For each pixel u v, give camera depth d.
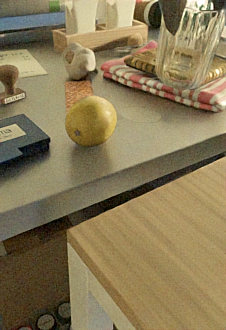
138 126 0.477
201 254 0.297
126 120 0.490
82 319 0.363
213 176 0.389
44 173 0.383
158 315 0.250
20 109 0.506
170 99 0.553
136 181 0.419
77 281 0.336
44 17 0.871
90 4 0.689
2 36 0.708
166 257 0.293
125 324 0.274
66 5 0.690
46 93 0.554
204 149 0.466
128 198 1.120
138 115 0.504
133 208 0.341
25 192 0.356
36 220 0.359
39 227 1.006
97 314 0.357
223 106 0.504
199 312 0.253
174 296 0.263
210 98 0.512
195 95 0.523
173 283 0.272
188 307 0.256
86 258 0.295
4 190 0.357
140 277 0.276
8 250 0.934
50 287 0.909
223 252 0.300
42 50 0.727
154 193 0.361
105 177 0.385
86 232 0.313
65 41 0.683
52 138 0.443
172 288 0.269
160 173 0.438
